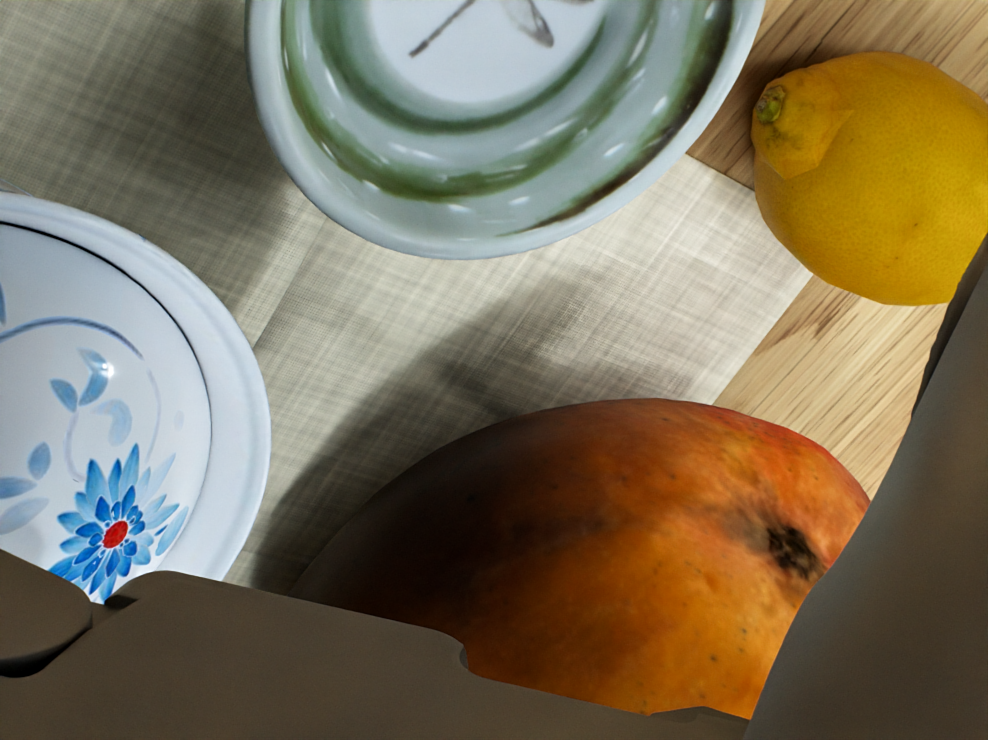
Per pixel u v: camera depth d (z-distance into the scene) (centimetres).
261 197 28.9
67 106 26.1
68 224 19.9
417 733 8.7
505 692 9.2
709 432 30.8
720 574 28.5
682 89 29.2
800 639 7.6
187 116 27.2
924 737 6.5
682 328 36.0
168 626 9.5
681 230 34.0
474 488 29.5
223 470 24.1
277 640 9.5
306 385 32.2
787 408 39.6
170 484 22.8
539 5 27.9
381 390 33.2
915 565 7.3
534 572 27.9
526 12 27.8
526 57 28.4
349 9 26.2
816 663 7.2
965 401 8.0
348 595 29.5
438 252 28.4
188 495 23.6
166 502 22.9
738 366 37.7
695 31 28.8
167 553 24.6
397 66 27.3
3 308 19.9
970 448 7.7
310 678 9.1
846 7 32.1
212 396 23.3
